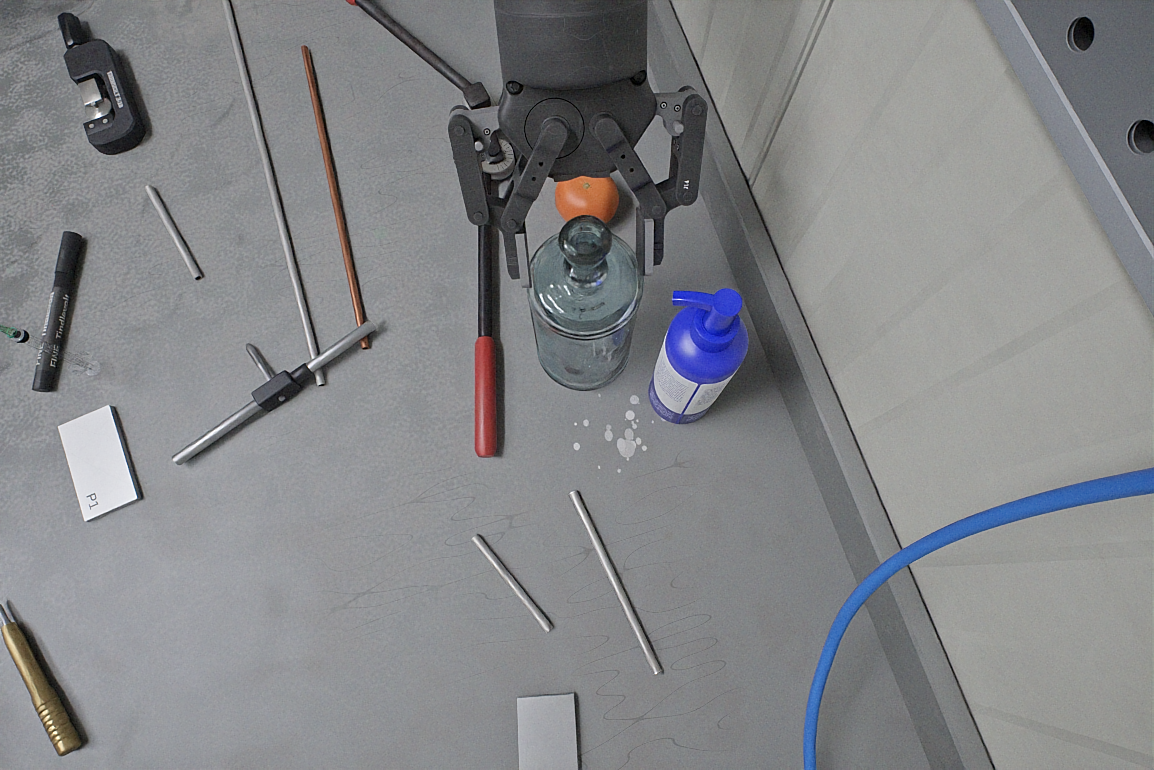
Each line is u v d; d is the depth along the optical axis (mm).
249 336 577
